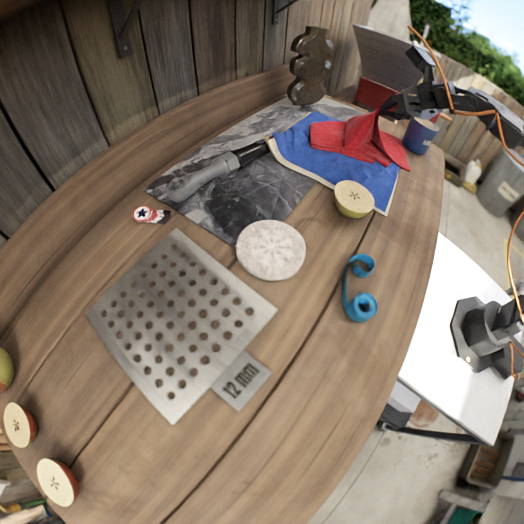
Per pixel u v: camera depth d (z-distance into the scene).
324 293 0.316
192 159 0.446
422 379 0.401
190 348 0.273
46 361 0.239
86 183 0.304
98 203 0.346
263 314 0.294
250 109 0.559
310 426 0.230
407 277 0.332
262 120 0.536
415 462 0.765
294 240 0.349
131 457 0.195
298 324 0.294
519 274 1.351
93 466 0.178
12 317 0.255
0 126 0.152
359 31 0.609
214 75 0.435
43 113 0.202
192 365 0.258
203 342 0.273
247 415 0.236
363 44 0.659
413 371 0.411
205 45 0.357
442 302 0.492
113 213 0.376
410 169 0.478
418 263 0.346
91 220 0.349
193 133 0.452
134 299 0.295
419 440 0.827
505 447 0.648
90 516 0.133
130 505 0.158
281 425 0.231
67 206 0.292
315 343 0.282
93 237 0.349
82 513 0.132
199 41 0.339
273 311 0.296
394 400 0.699
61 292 0.295
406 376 0.407
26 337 0.250
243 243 0.340
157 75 0.327
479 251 1.445
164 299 0.297
